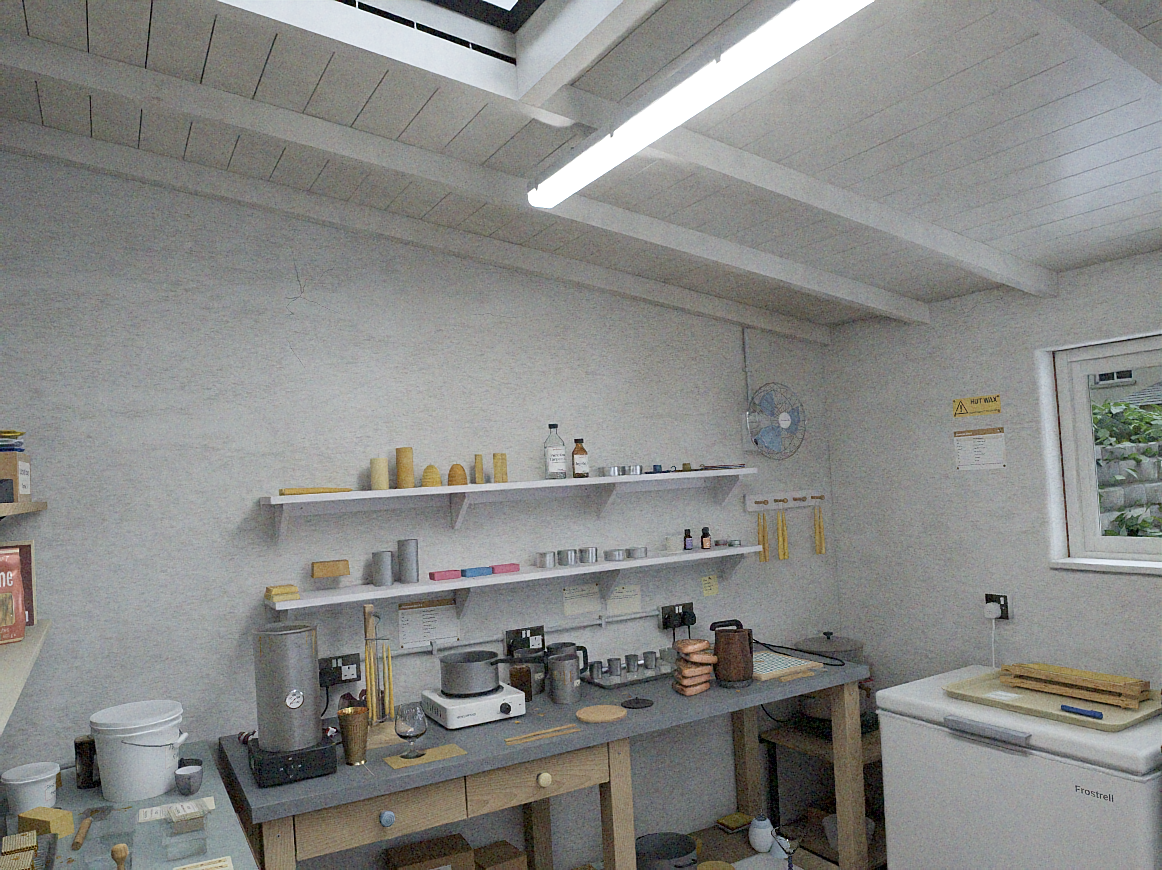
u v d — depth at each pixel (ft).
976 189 7.322
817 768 11.738
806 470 11.998
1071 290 9.040
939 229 8.192
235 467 8.251
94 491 7.624
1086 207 7.461
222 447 8.204
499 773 7.232
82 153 7.584
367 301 9.017
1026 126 6.187
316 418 8.673
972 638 10.229
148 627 7.772
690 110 5.333
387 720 7.687
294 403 8.573
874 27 5.190
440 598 9.202
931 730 8.321
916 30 5.178
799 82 5.895
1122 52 4.831
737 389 11.461
